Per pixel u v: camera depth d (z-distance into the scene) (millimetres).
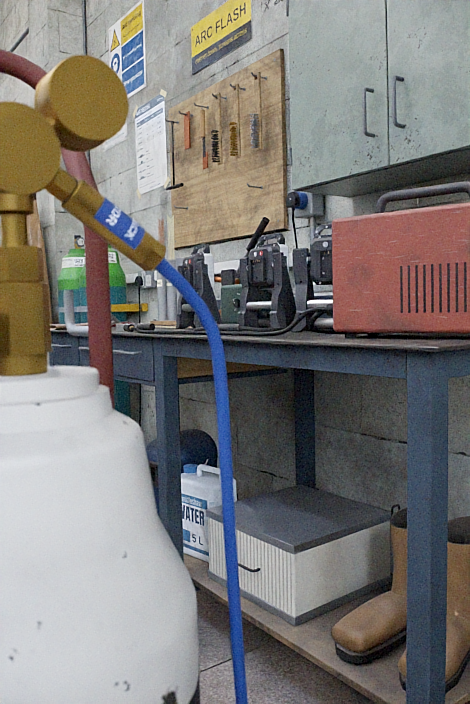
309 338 1288
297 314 1579
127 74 3094
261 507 1755
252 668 1648
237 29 2336
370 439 1926
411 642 1056
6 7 4693
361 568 1622
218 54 2447
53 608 304
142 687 319
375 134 1521
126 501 344
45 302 371
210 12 2481
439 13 1349
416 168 1521
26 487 309
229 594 474
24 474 309
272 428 2323
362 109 1503
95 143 398
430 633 1026
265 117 2208
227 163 2414
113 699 307
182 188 2697
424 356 1001
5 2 4707
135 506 352
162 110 2832
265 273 1736
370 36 1512
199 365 1867
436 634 1036
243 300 1837
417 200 1727
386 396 1862
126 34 3079
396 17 1444
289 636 1433
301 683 1574
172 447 1750
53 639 299
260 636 1811
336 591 1566
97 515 327
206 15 2505
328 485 2094
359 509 1714
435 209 1107
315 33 1666
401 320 1163
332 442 2065
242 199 2350
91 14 3419
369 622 1340
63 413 337
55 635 300
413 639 1052
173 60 2737
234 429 2527
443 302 1109
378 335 1336
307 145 1721
